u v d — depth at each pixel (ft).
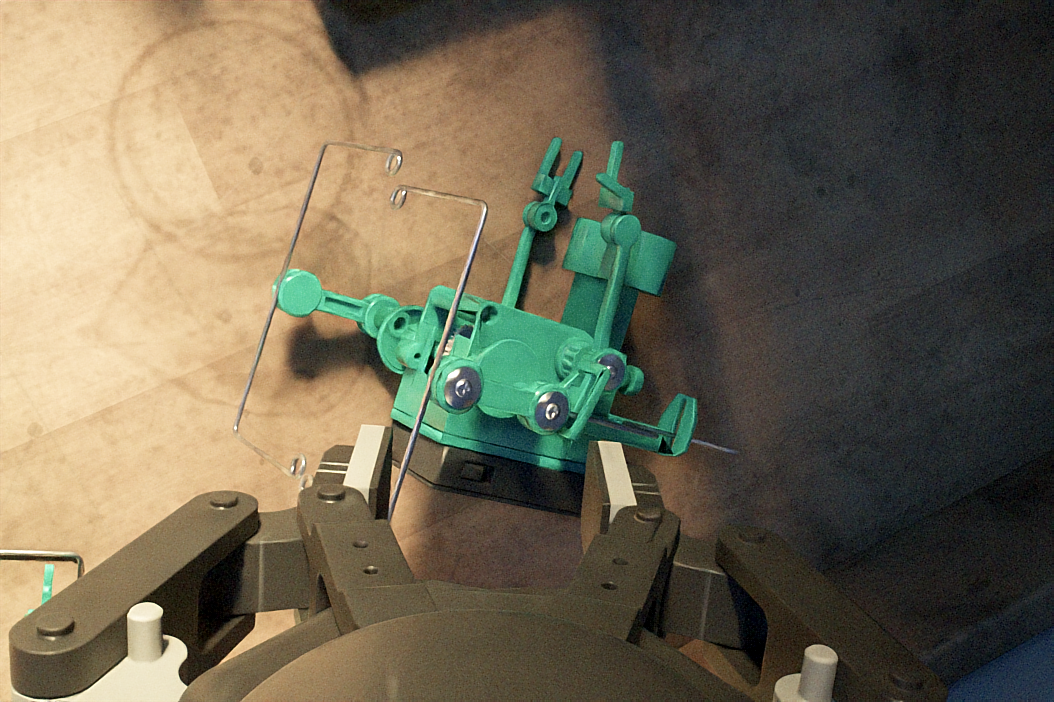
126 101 1.166
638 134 1.348
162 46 1.165
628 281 1.197
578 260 1.253
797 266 1.454
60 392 1.208
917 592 1.463
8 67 1.126
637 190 1.363
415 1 1.234
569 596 0.585
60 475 1.226
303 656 0.448
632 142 1.348
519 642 0.426
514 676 0.405
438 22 1.247
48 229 1.169
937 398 1.569
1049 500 1.544
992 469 1.626
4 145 1.140
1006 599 1.398
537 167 1.318
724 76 1.366
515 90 1.290
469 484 1.141
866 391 1.529
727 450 1.287
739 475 1.495
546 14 1.282
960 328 1.555
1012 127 1.510
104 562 0.628
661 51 1.334
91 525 1.248
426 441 1.146
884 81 1.435
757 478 1.505
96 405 1.222
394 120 1.255
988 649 1.387
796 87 1.399
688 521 1.486
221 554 0.671
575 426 1.087
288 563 0.713
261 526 0.721
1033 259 1.568
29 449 1.211
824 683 0.600
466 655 0.416
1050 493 1.557
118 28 1.149
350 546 0.633
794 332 1.474
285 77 1.209
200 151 1.199
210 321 1.240
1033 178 1.539
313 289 1.205
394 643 0.429
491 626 0.435
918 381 1.552
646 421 1.435
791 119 1.406
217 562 0.668
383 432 0.849
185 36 1.170
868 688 0.578
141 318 1.217
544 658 0.419
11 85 1.130
